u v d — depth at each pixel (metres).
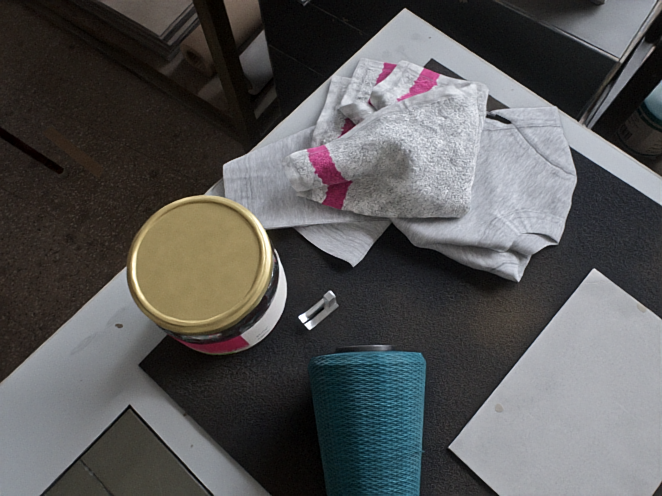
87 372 0.405
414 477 0.325
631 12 0.514
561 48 0.520
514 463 0.371
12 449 0.387
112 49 1.297
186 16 1.142
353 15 0.672
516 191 0.442
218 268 0.322
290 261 0.429
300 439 0.382
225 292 0.317
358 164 0.414
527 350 0.398
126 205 1.296
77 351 0.411
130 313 0.420
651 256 0.424
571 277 0.419
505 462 0.371
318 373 0.335
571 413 0.382
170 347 0.407
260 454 0.379
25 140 1.368
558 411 0.382
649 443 0.374
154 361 0.404
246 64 1.069
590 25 0.509
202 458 0.382
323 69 0.818
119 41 1.195
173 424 0.390
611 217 0.436
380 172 0.427
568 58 0.525
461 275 0.422
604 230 0.433
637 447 0.373
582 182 0.448
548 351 0.397
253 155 0.455
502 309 0.412
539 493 0.364
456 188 0.413
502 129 0.465
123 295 0.425
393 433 0.318
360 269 0.426
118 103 1.401
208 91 1.142
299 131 0.475
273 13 0.778
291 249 0.433
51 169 1.277
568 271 0.421
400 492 0.315
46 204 1.302
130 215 1.287
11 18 1.510
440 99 0.428
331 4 0.681
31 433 0.390
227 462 0.380
